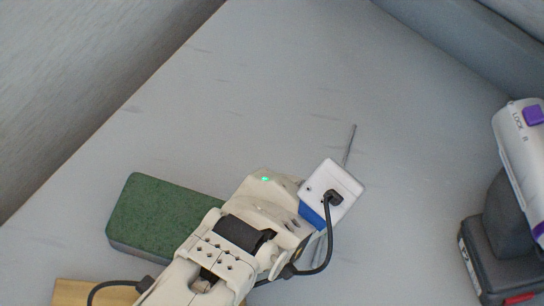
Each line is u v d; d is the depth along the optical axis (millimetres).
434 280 907
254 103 979
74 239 923
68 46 937
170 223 895
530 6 890
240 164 953
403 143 961
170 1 1047
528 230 804
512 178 752
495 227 844
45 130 1000
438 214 932
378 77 990
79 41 947
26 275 910
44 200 939
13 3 824
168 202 903
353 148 959
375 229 927
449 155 956
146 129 968
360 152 958
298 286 905
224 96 982
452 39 973
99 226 928
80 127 1057
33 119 967
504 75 959
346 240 922
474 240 876
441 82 987
